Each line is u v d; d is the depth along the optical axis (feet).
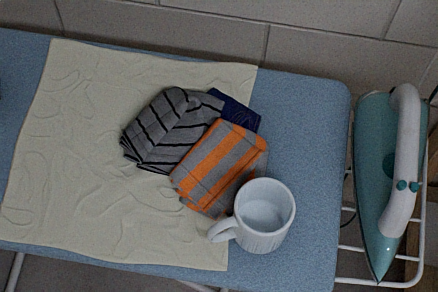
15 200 3.186
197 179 3.161
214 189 3.149
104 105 3.403
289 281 3.053
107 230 3.131
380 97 3.244
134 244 3.108
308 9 3.711
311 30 3.887
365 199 3.145
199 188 3.154
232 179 3.154
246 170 3.156
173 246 3.108
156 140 3.171
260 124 3.377
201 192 3.149
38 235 3.117
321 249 3.117
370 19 3.697
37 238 3.111
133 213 3.168
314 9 3.701
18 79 3.458
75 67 3.491
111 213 3.166
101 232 3.128
